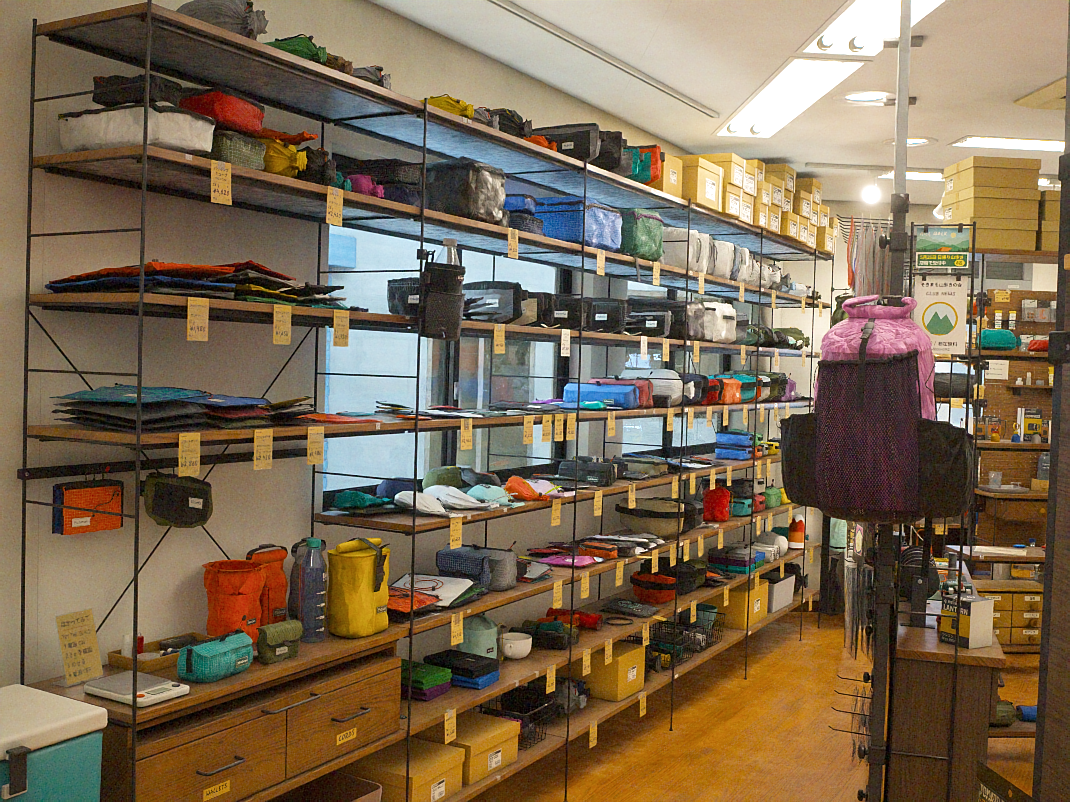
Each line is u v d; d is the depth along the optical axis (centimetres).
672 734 443.9
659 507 458.0
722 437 535.5
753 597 541.4
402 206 280.7
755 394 543.3
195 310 222.2
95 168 227.9
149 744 218.2
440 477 343.6
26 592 233.6
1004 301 559.5
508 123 346.2
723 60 375.5
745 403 534.7
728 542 584.2
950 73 380.8
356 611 277.8
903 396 247.4
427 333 280.9
